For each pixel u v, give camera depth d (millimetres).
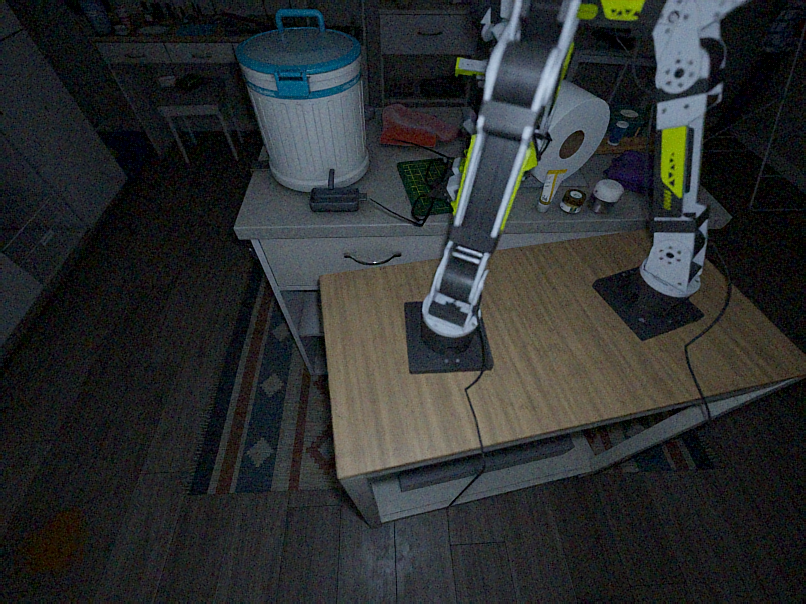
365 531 1215
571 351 608
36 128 1702
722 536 1224
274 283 984
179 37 2004
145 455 1352
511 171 440
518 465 1210
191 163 2574
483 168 452
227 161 2598
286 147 791
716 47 431
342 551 1180
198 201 2306
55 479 1297
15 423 1417
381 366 584
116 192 2201
